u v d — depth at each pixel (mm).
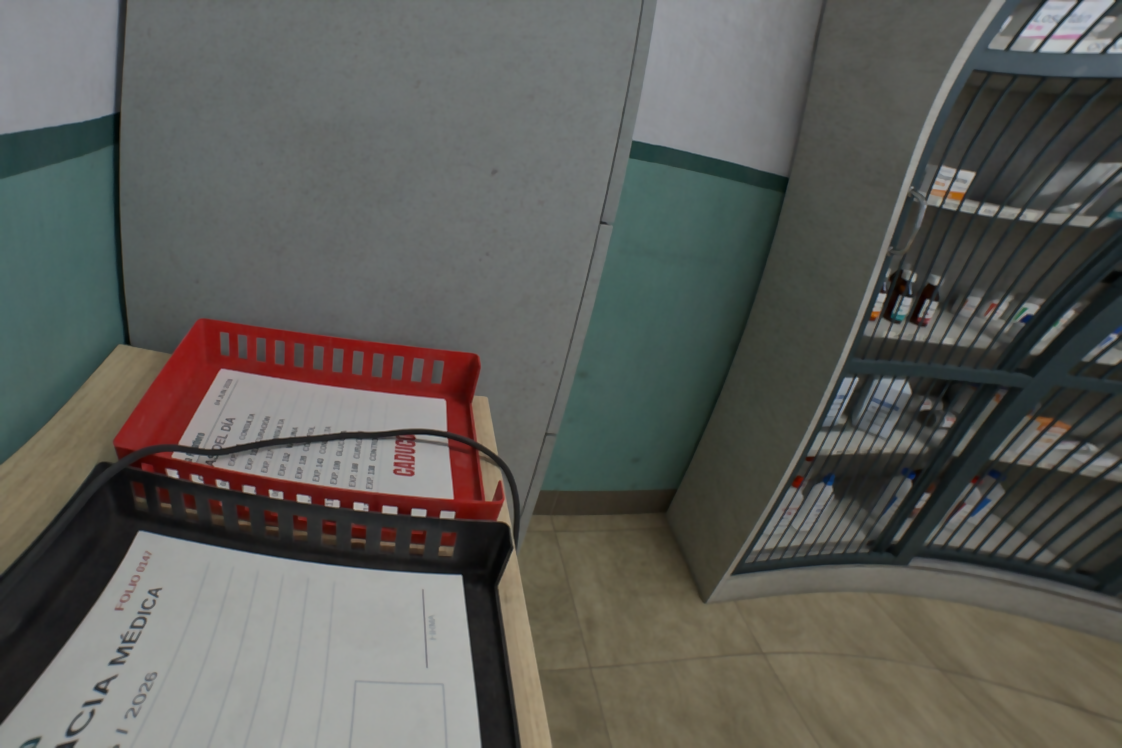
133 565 352
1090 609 1309
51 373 504
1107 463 1260
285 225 643
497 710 307
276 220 640
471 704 307
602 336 1302
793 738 934
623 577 1290
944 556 1302
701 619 1155
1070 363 1015
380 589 393
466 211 655
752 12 1050
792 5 1046
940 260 1292
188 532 400
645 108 1118
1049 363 1013
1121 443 1330
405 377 676
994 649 1219
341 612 363
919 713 1039
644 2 583
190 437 512
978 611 1302
